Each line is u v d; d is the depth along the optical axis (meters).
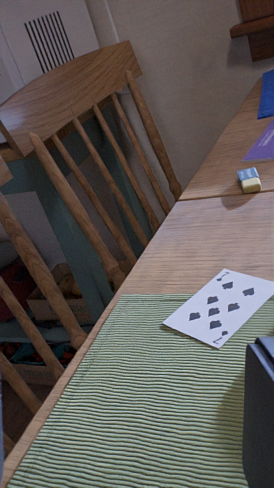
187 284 0.468
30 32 0.980
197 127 1.276
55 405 0.383
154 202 1.463
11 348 1.677
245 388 0.102
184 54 1.186
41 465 0.333
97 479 0.310
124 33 1.216
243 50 1.129
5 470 0.343
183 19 1.143
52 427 0.360
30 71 0.973
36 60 0.992
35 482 0.323
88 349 0.429
